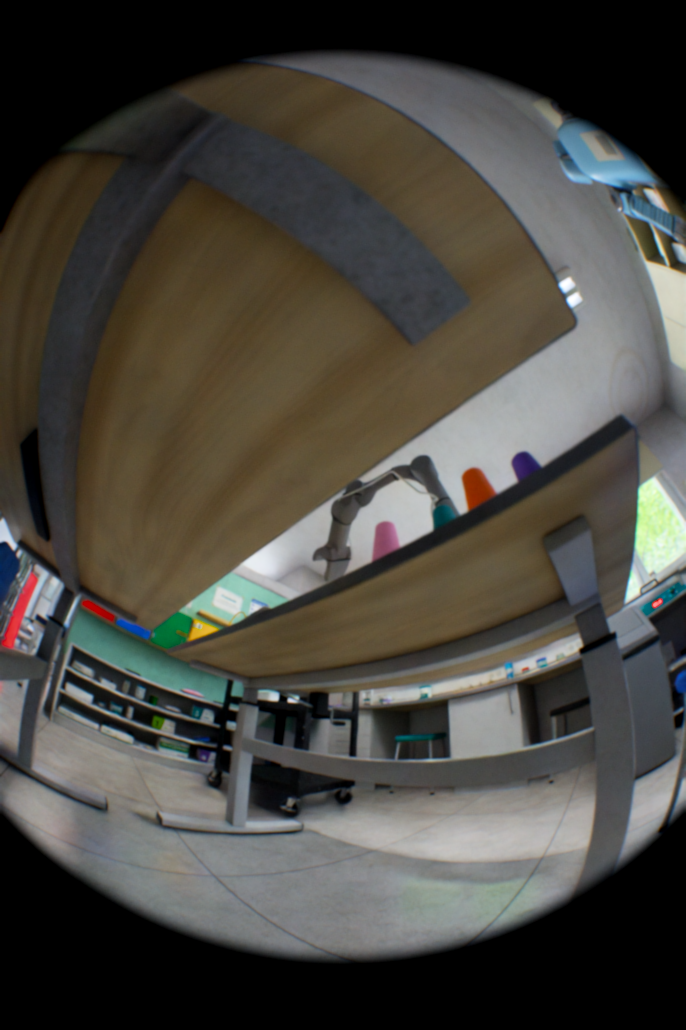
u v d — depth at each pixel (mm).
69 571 518
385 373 229
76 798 220
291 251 156
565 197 615
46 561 602
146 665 1686
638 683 543
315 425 270
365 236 132
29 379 199
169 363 220
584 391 1690
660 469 1420
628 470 201
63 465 262
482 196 105
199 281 168
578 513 251
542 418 1943
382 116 57
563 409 1847
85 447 289
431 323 174
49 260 99
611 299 1070
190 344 209
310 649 588
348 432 274
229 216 129
